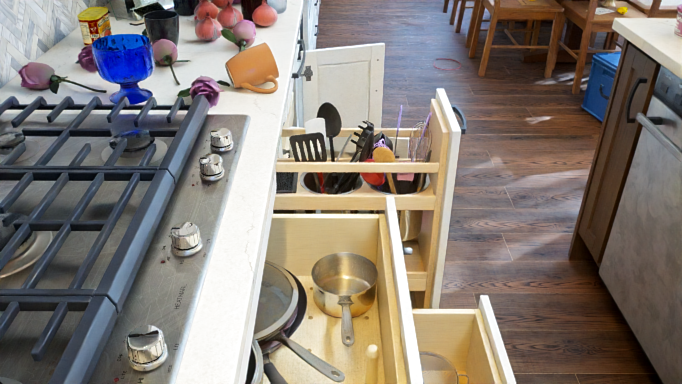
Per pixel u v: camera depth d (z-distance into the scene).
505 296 2.114
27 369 0.643
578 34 4.074
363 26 4.926
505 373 1.296
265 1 1.730
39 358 0.609
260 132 1.159
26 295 0.681
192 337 0.696
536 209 2.595
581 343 1.925
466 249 2.347
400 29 4.861
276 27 1.756
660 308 1.654
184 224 0.819
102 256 0.812
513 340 1.934
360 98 2.400
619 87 1.896
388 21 5.056
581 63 3.617
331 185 1.621
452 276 2.206
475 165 2.927
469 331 1.530
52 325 0.638
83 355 0.610
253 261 0.818
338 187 1.566
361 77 2.354
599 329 1.979
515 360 1.862
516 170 2.887
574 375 1.812
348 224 1.353
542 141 3.154
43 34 1.534
